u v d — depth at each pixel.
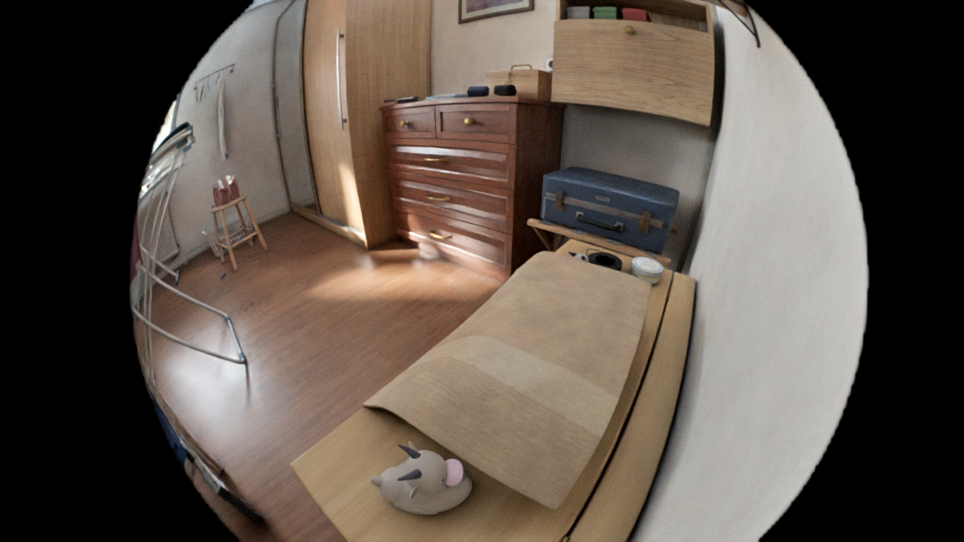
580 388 0.282
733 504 0.094
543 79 1.058
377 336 1.108
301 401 0.807
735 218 0.383
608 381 0.292
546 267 0.481
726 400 0.196
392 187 1.617
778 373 0.123
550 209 1.097
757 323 0.190
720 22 0.590
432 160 1.280
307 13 1.198
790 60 0.093
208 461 0.430
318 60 1.326
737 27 0.307
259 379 0.849
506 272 1.377
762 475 0.084
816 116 0.085
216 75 1.214
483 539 0.217
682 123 1.001
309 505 0.518
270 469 0.572
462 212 1.384
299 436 0.696
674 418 0.352
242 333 1.041
